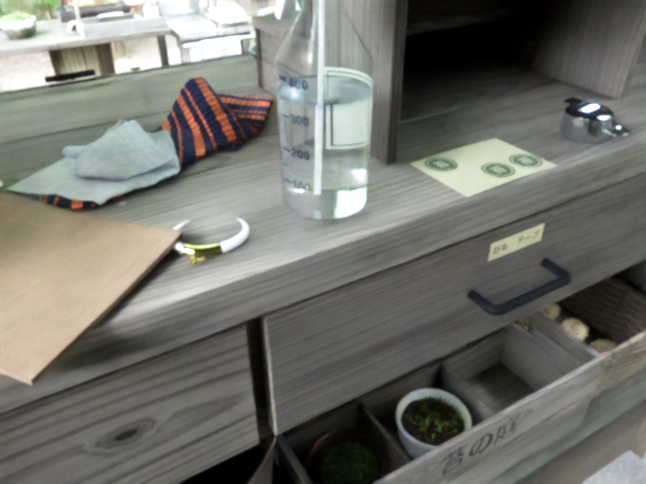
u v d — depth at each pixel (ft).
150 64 12.520
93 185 1.562
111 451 1.300
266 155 1.783
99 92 2.317
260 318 1.384
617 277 3.651
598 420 3.264
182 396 1.332
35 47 7.470
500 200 1.584
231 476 2.796
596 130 1.783
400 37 1.502
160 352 1.222
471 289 1.742
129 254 1.275
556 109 2.086
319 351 1.510
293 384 1.521
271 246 1.342
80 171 1.565
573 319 3.790
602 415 3.294
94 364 1.149
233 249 1.334
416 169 1.680
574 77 2.294
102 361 1.155
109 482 1.344
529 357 3.366
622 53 2.092
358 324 1.540
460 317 1.786
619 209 1.978
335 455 2.755
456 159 1.715
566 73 2.321
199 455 1.463
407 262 1.526
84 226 1.389
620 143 1.820
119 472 1.345
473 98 2.196
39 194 1.575
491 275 1.762
